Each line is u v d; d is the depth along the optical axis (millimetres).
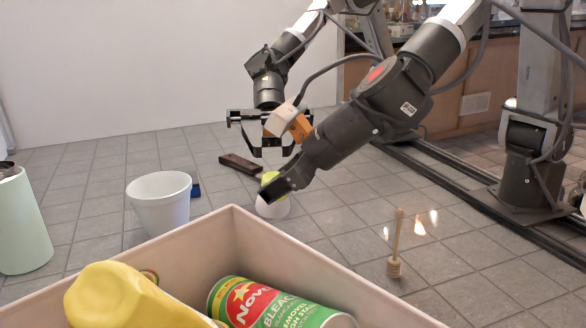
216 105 1246
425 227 663
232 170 907
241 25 1179
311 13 758
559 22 502
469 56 2944
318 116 1287
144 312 279
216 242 458
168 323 298
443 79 2947
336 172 879
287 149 600
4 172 534
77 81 1074
